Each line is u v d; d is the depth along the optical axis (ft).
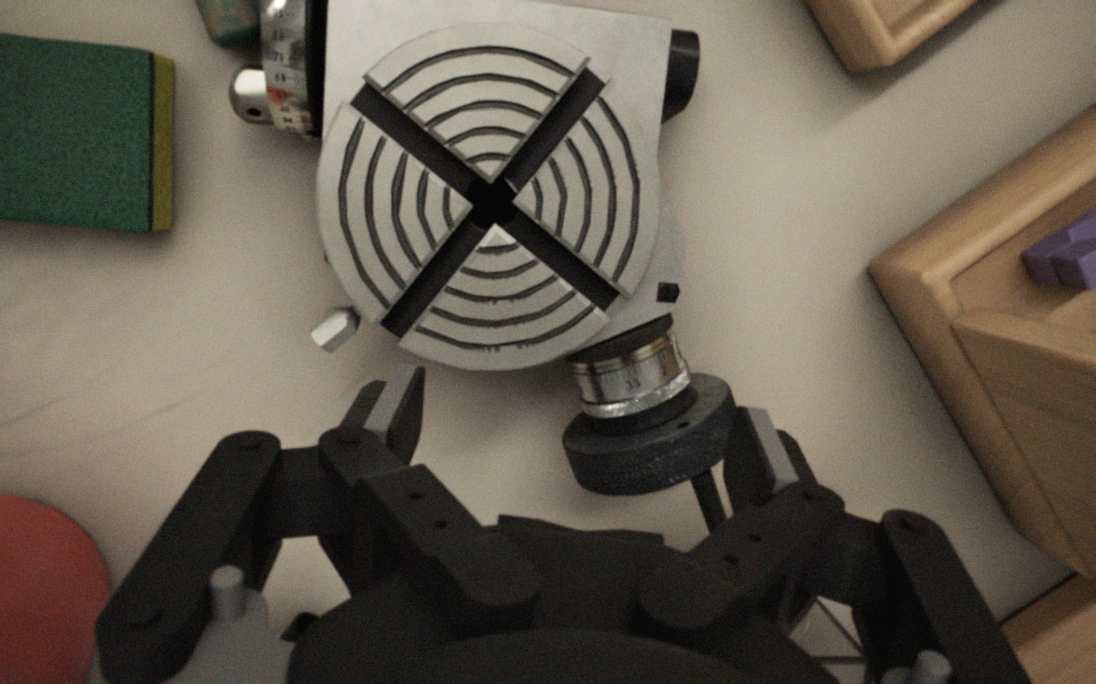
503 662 0.262
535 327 0.776
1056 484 0.927
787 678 0.380
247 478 0.474
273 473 0.498
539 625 0.389
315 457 0.533
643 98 0.793
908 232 1.036
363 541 0.473
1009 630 1.142
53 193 0.818
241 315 0.944
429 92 0.724
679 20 0.943
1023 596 1.175
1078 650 1.111
